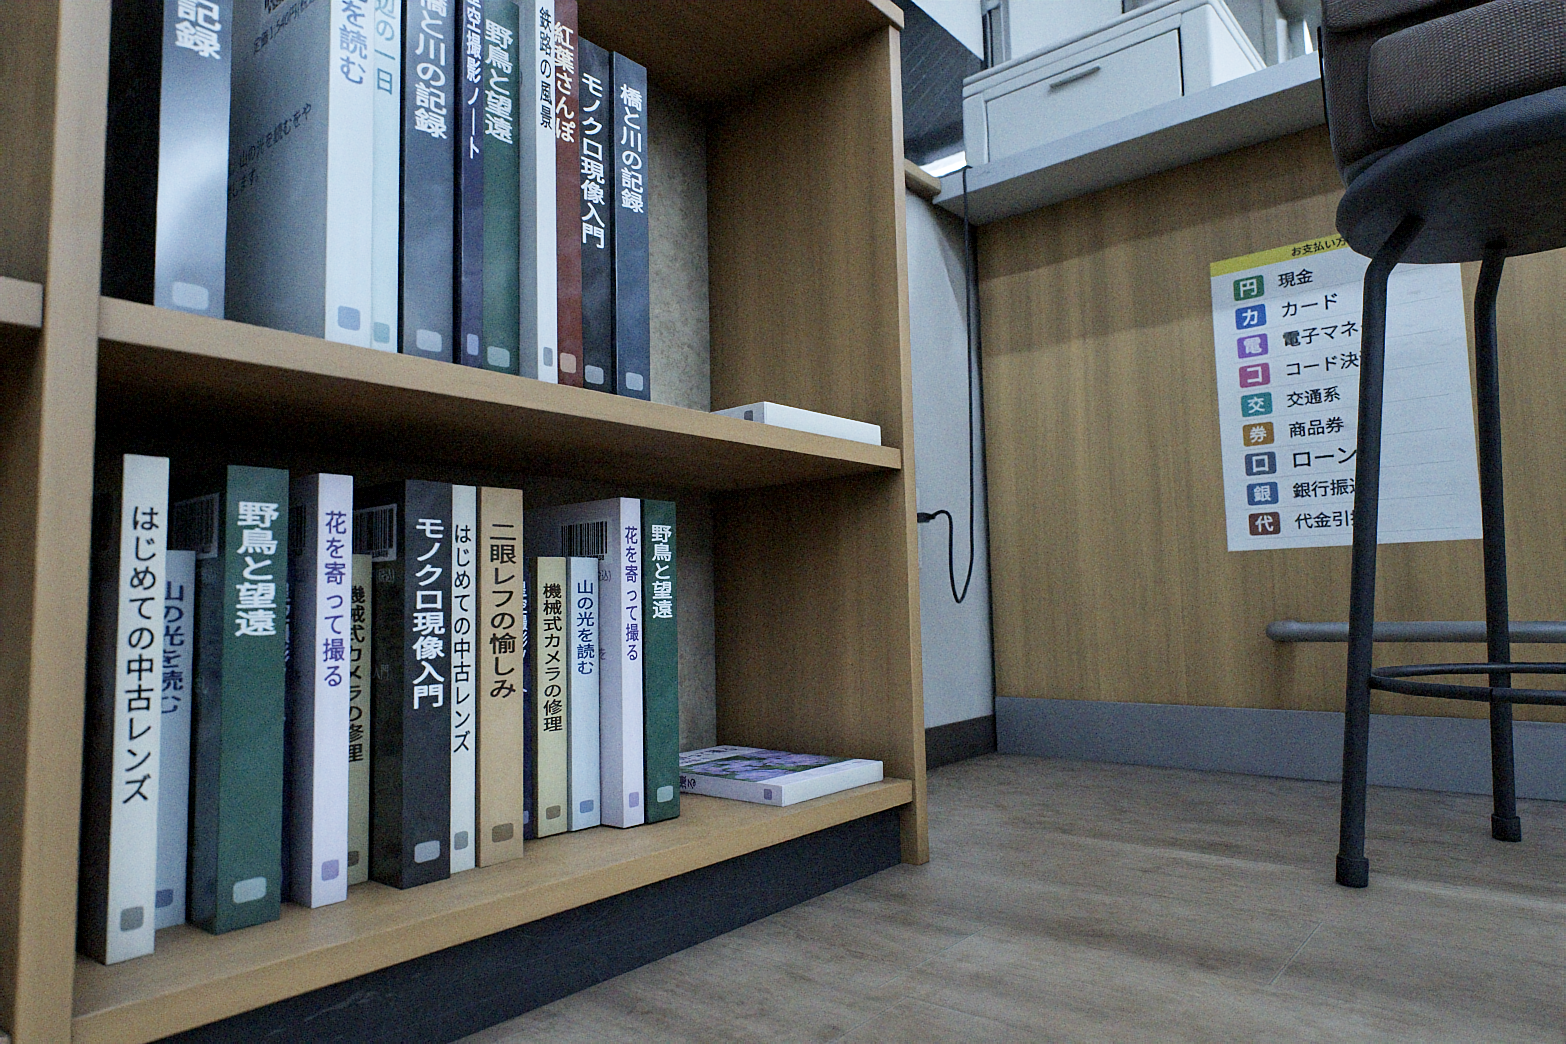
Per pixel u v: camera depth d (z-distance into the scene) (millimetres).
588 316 721
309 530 596
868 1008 604
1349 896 802
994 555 1620
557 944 632
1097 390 1521
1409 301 1259
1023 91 1558
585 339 718
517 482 923
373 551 648
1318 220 1333
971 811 1157
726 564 1105
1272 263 1367
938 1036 563
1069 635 1530
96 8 453
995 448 1629
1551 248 946
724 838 733
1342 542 1294
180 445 704
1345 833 833
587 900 633
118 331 453
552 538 828
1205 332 1421
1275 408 1355
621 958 671
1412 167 787
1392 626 1150
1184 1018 579
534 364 663
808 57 1057
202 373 516
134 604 505
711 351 1138
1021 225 1620
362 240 579
